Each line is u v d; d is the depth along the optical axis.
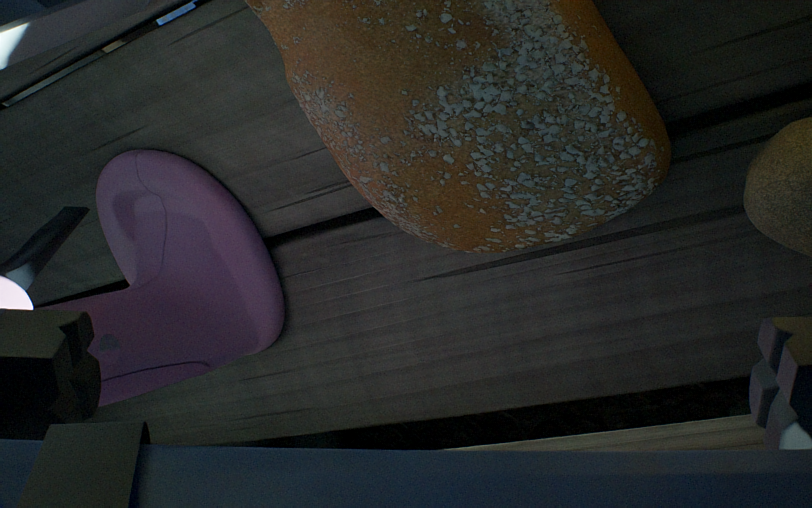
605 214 0.327
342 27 0.306
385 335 0.441
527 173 0.315
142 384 0.430
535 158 0.312
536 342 0.406
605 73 0.304
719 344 0.368
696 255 0.352
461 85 0.304
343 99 0.321
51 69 0.444
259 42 0.384
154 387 0.438
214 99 0.410
